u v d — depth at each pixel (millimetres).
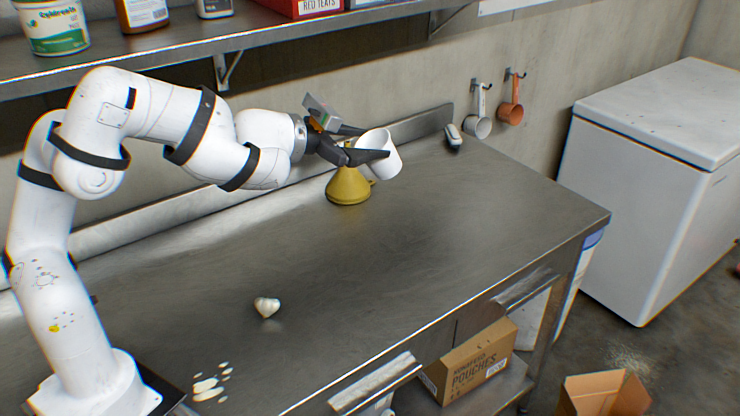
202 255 1182
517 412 1874
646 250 1997
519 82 1883
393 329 1016
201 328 1007
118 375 787
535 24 1781
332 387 916
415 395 1697
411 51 1492
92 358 725
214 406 870
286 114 803
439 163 1534
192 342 979
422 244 1229
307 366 941
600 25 2035
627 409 1495
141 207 1192
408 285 1116
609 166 2003
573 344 2133
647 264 2014
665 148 1800
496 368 1741
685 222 1839
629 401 1488
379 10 1062
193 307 1052
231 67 1096
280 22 960
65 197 731
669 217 1875
